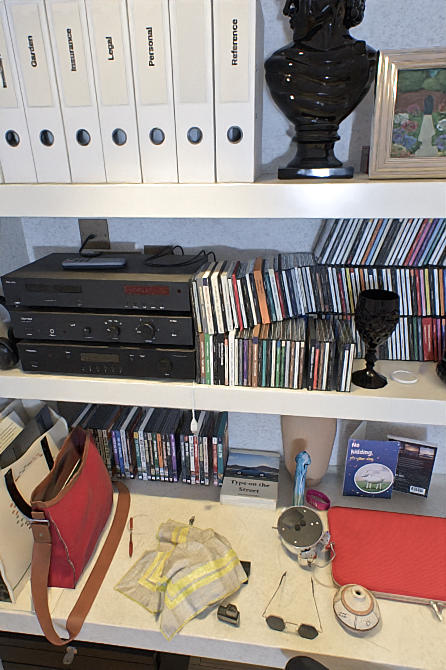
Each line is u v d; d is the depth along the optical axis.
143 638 1.008
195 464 1.373
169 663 1.268
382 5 0.982
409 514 1.244
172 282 0.963
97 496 1.177
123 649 1.105
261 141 1.079
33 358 1.093
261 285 1.029
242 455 1.470
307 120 0.903
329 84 0.861
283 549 1.179
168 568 1.064
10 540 1.043
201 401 1.060
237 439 1.498
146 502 1.342
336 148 1.104
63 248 1.311
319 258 1.073
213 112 0.843
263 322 1.066
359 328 0.991
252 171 0.872
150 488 1.396
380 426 1.401
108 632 1.017
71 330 1.048
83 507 1.091
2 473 1.024
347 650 0.948
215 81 0.820
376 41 1.008
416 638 0.969
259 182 0.880
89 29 0.815
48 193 0.910
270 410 1.043
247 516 1.284
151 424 1.385
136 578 1.108
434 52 0.830
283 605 1.039
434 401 0.975
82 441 1.255
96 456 1.213
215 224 1.220
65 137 0.901
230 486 1.338
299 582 1.092
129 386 1.072
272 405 1.037
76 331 1.047
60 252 1.317
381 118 0.854
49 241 1.308
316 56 0.847
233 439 1.501
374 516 1.237
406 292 1.076
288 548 1.147
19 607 1.044
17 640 1.138
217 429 1.354
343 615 0.972
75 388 1.097
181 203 0.880
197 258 1.153
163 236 1.254
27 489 1.114
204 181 0.890
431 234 1.016
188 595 1.018
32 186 0.909
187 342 1.019
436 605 1.029
